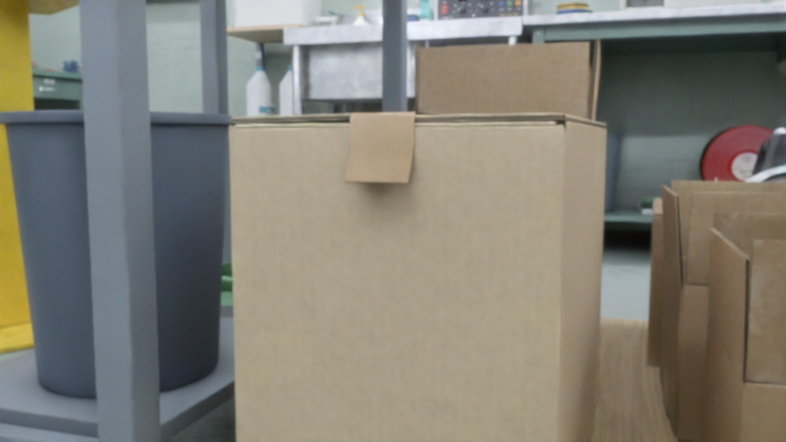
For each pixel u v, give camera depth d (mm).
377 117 540
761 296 490
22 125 732
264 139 578
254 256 592
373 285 557
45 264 749
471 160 519
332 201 562
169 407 740
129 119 620
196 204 783
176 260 772
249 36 3184
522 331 518
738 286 518
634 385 968
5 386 803
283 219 579
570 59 974
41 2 1653
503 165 511
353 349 569
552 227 503
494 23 2503
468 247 527
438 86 1027
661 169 2954
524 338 518
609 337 1204
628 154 2988
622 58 2956
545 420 519
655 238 1028
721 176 2635
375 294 557
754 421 499
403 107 1374
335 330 573
